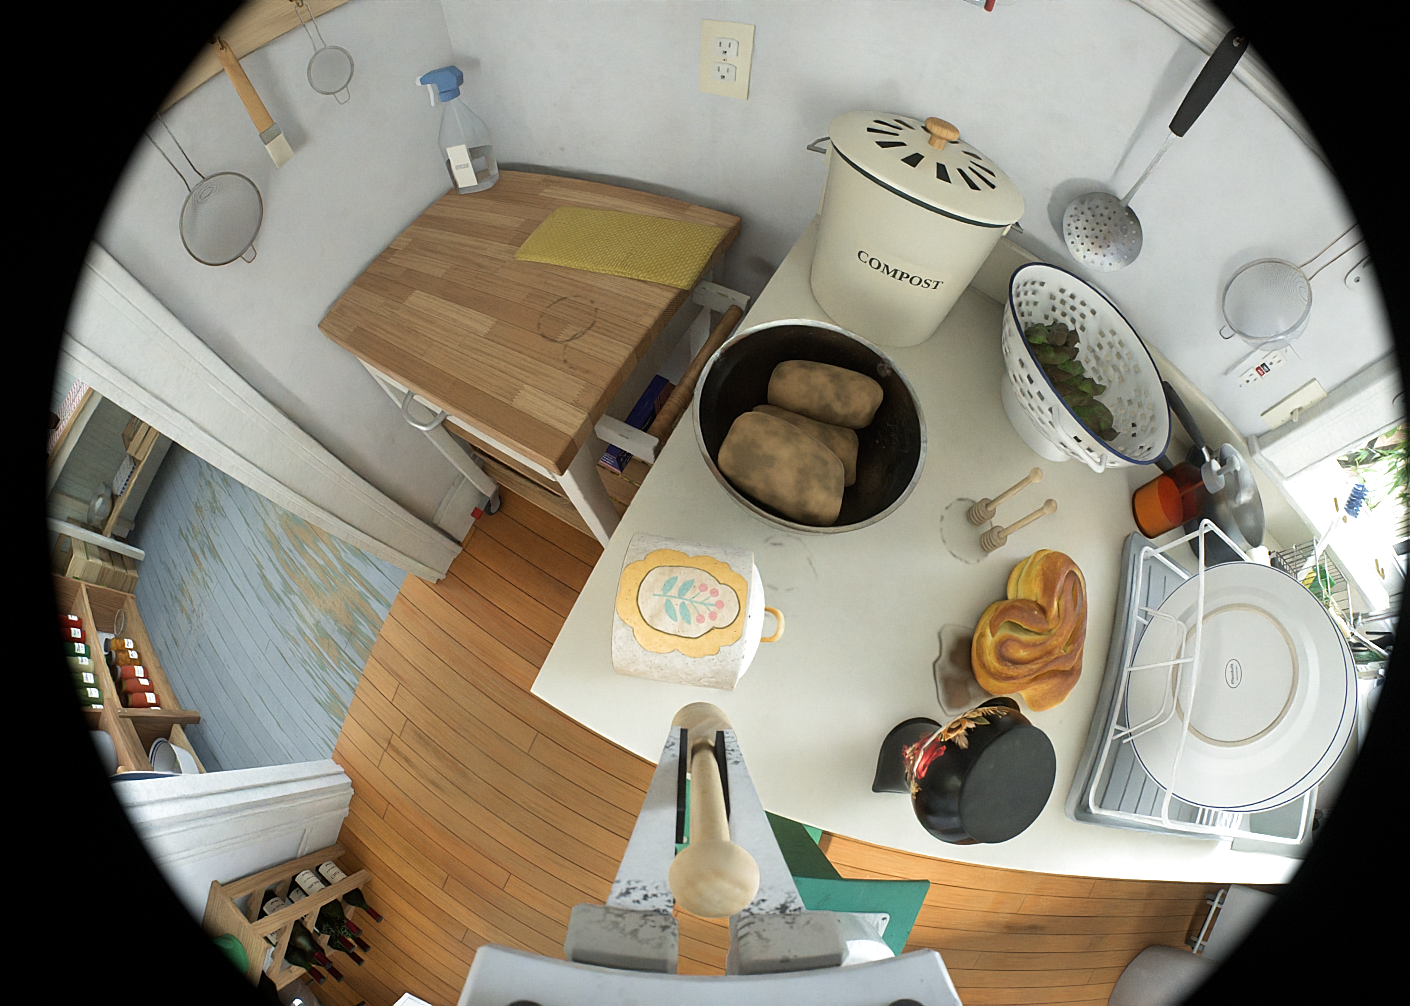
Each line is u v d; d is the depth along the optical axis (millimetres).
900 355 480
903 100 370
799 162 518
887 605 381
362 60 318
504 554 1281
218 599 1062
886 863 993
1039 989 709
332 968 493
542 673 344
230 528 1183
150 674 798
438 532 1123
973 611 382
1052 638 330
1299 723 140
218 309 328
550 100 531
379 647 1128
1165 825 184
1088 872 267
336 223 469
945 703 350
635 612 272
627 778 1076
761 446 331
